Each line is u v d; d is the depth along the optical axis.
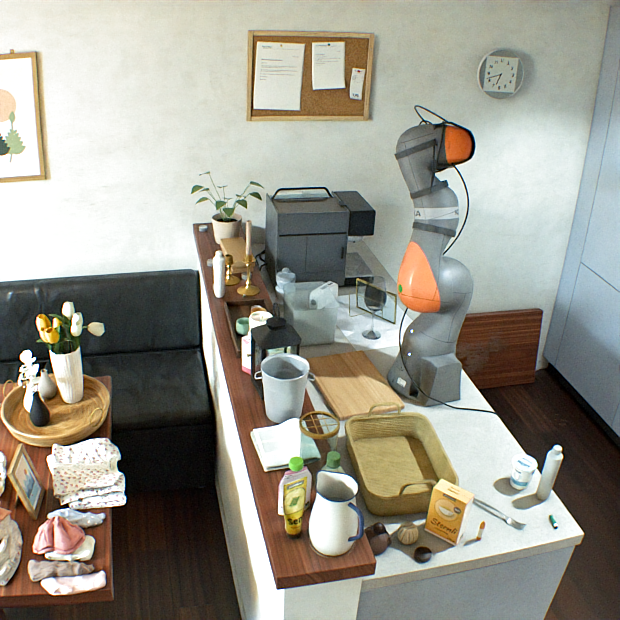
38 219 2.901
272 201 2.743
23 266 2.986
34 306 2.924
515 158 3.326
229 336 2.217
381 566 1.539
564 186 3.474
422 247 1.984
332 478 1.420
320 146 3.064
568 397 3.793
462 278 2.013
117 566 2.569
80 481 1.881
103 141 2.813
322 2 2.748
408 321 2.606
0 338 2.937
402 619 1.620
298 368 1.850
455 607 1.652
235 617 2.399
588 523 2.893
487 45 3.006
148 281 3.026
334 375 2.221
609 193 3.245
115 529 2.748
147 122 2.823
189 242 3.135
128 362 3.035
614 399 3.322
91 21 2.559
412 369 2.135
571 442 3.423
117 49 2.642
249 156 3.008
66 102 2.692
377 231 3.342
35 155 2.753
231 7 2.672
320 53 2.844
